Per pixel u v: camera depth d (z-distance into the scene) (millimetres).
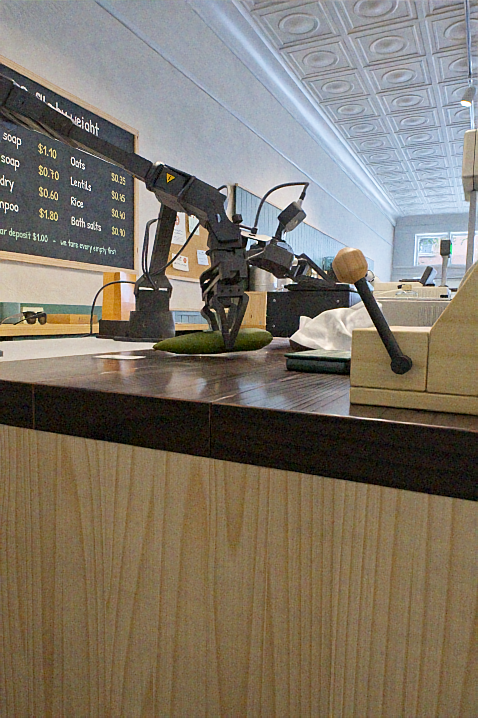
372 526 303
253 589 342
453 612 287
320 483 315
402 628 300
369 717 313
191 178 729
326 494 314
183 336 718
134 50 2983
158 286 1370
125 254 3002
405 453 290
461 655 287
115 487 388
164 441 362
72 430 400
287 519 327
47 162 2434
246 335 728
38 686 443
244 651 349
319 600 322
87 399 391
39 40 2364
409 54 4407
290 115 5314
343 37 4150
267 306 1075
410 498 292
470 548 280
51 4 2414
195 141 3654
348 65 4624
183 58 3450
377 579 304
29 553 435
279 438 323
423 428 284
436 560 289
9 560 447
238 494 342
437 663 293
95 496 398
